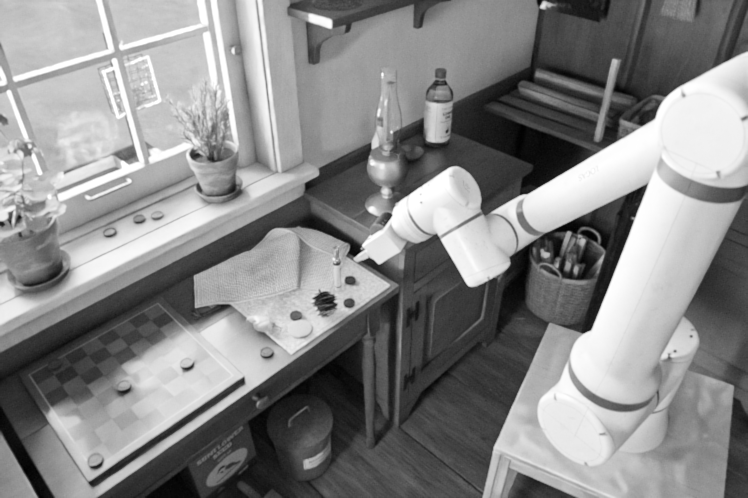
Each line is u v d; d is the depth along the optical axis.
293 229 1.639
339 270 1.435
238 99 1.544
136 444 1.114
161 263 1.463
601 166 0.997
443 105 1.809
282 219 1.736
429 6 1.698
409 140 1.949
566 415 1.051
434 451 1.922
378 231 1.289
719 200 0.719
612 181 0.987
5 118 1.190
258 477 1.852
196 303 1.427
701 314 1.915
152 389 1.220
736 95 0.626
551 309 2.332
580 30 2.178
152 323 1.375
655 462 1.223
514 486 1.817
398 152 1.542
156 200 1.526
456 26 1.934
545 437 1.280
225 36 1.432
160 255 1.450
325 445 1.779
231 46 1.453
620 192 1.002
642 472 1.206
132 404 1.189
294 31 1.470
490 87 2.236
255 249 1.580
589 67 2.220
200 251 1.560
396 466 1.880
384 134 1.687
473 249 1.157
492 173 1.775
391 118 1.654
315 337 1.352
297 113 1.571
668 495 1.163
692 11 1.806
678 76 1.998
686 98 0.667
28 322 1.265
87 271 1.298
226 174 1.472
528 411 1.336
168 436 1.145
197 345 1.318
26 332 1.271
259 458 1.906
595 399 0.985
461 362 2.225
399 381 1.843
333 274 1.522
